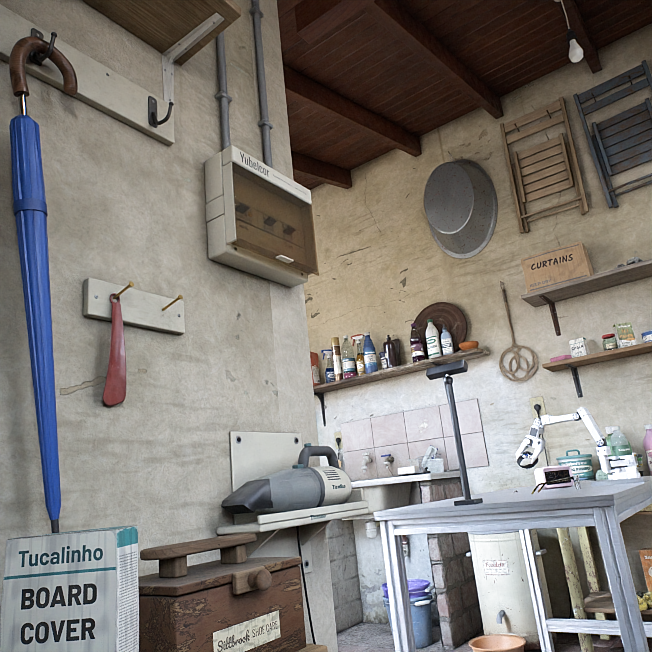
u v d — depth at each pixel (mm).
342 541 3721
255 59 1656
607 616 2875
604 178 3255
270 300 1429
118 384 991
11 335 883
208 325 1232
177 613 700
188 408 1130
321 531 1364
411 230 3988
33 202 887
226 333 1271
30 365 895
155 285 1141
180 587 708
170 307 1134
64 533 668
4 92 978
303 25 2103
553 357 3255
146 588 737
